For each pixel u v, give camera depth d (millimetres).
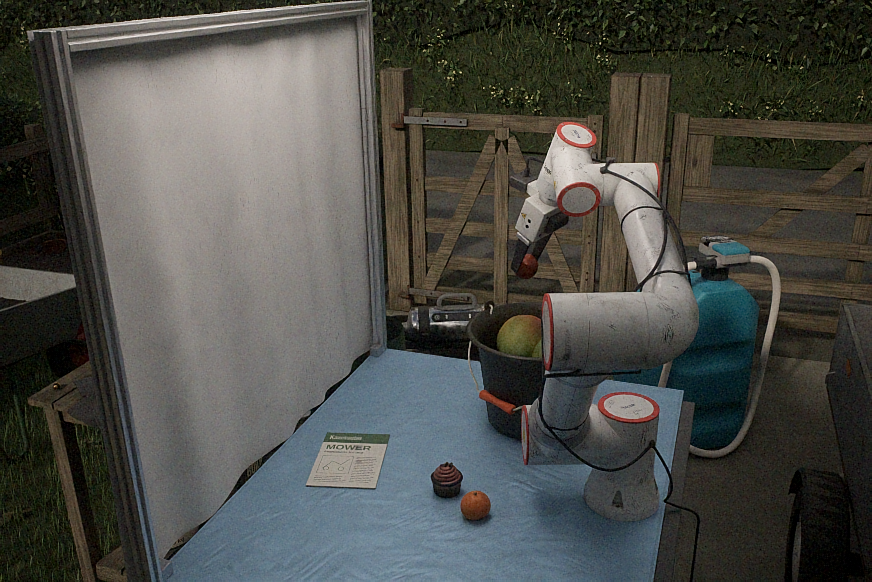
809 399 3469
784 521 2710
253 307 1684
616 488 1568
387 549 1509
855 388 2270
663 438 1848
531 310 1990
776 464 3022
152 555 1398
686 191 3846
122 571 2217
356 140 2060
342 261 2095
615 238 3914
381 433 1890
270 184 1721
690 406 1986
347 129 2019
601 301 1185
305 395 1971
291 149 1771
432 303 4547
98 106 1215
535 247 1806
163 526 1492
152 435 1434
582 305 1180
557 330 1164
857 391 2238
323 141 1908
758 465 3018
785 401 3457
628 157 3757
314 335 1958
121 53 1246
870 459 1988
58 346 3536
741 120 3655
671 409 1969
